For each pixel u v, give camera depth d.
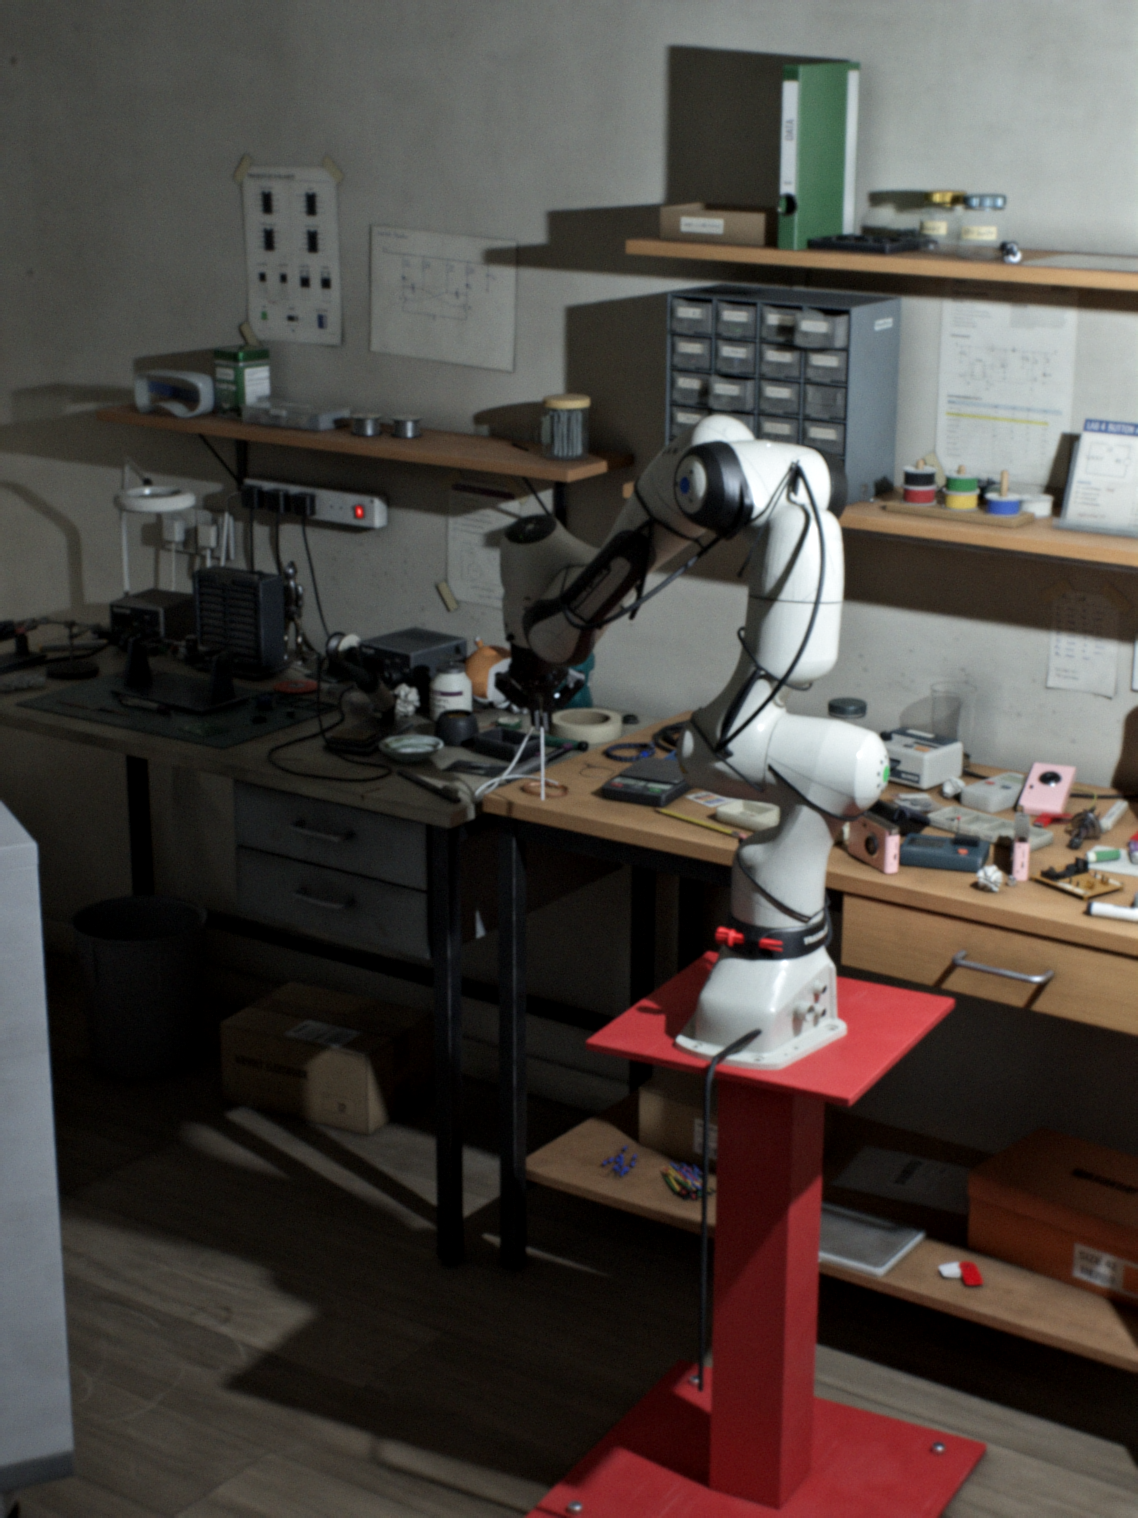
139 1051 4.553
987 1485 3.338
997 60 3.561
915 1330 3.721
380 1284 3.851
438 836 3.703
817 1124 3.177
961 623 3.807
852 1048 3.048
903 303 3.735
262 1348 3.670
